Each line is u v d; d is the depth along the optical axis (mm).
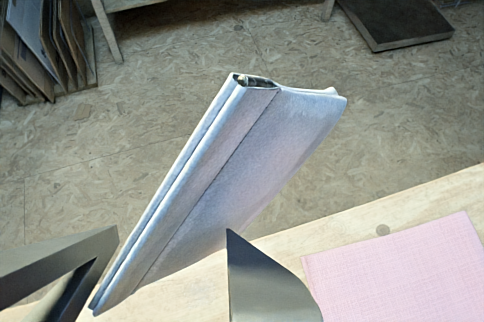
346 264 337
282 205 1306
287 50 1709
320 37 1765
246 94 75
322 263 337
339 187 1347
